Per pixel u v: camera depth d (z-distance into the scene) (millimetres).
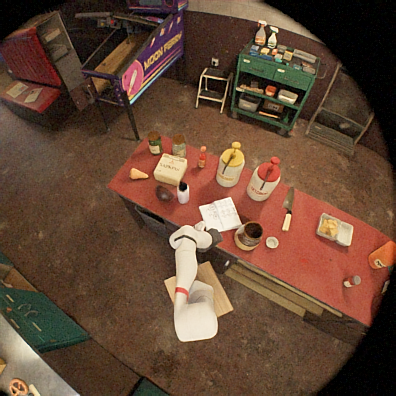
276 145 2423
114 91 2104
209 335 490
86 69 2110
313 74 1685
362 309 866
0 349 1032
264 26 1879
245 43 2167
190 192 1264
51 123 2949
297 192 1172
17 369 979
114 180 1376
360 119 2044
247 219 1147
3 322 1097
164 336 1761
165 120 2822
